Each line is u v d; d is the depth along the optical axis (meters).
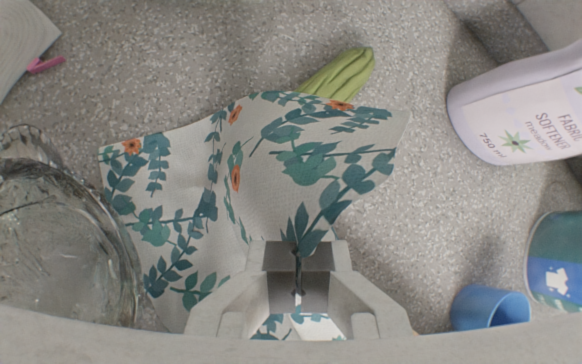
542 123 0.213
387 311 0.077
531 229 0.327
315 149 0.138
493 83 0.241
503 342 0.056
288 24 0.276
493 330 0.060
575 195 0.352
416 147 0.296
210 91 0.258
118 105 0.242
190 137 0.247
